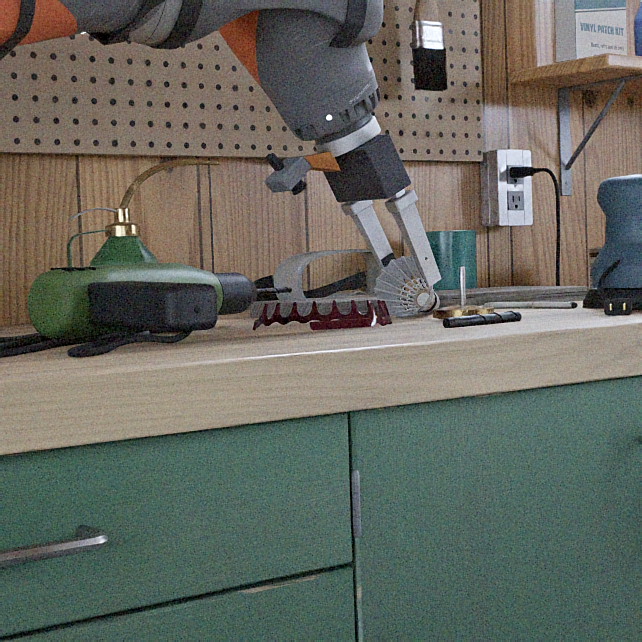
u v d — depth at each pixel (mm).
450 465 998
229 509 880
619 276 1358
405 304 1421
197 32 1113
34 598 797
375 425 954
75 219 1548
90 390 795
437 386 962
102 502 823
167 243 1622
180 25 1088
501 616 1033
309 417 919
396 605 969
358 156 1267
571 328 1054
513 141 1975
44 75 1493
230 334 1143
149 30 1086
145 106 1571
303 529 917
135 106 1563
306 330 1163
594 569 1097
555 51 2025
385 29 1789
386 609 963
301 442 914
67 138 1511
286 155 1695
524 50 1985
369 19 1204
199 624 867
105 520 825
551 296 1568
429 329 1111
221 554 877
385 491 960
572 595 1081
